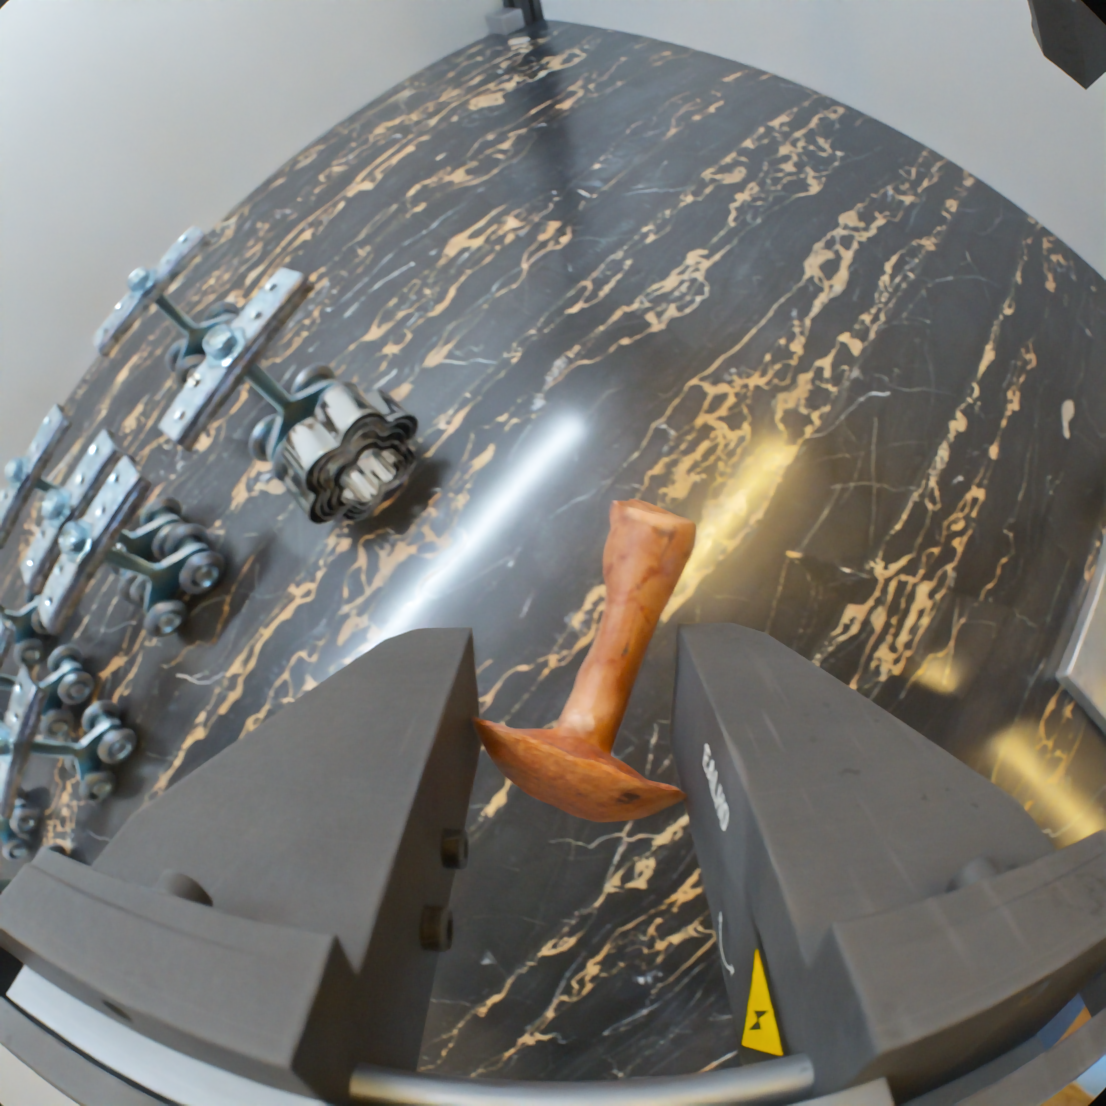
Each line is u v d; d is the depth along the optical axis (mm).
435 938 56
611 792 80
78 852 356
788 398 363
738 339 381
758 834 53
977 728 283
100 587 422
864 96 421
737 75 484
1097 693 251
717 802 70
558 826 315
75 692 374
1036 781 262
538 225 441
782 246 399
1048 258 360
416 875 58
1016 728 276
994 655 293
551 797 91
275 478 412
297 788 61
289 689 364
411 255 455
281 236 503
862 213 400
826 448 349
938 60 305
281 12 376
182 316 401
